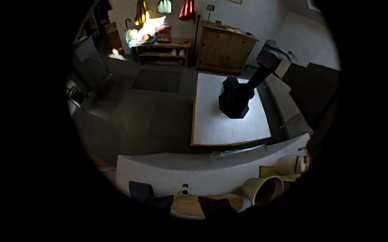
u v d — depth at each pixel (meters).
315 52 0.632
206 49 1.337
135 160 0.150
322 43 0.486
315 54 0.637
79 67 0.450
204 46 1.296
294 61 0.143
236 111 0.491
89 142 0.426
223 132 0.419
